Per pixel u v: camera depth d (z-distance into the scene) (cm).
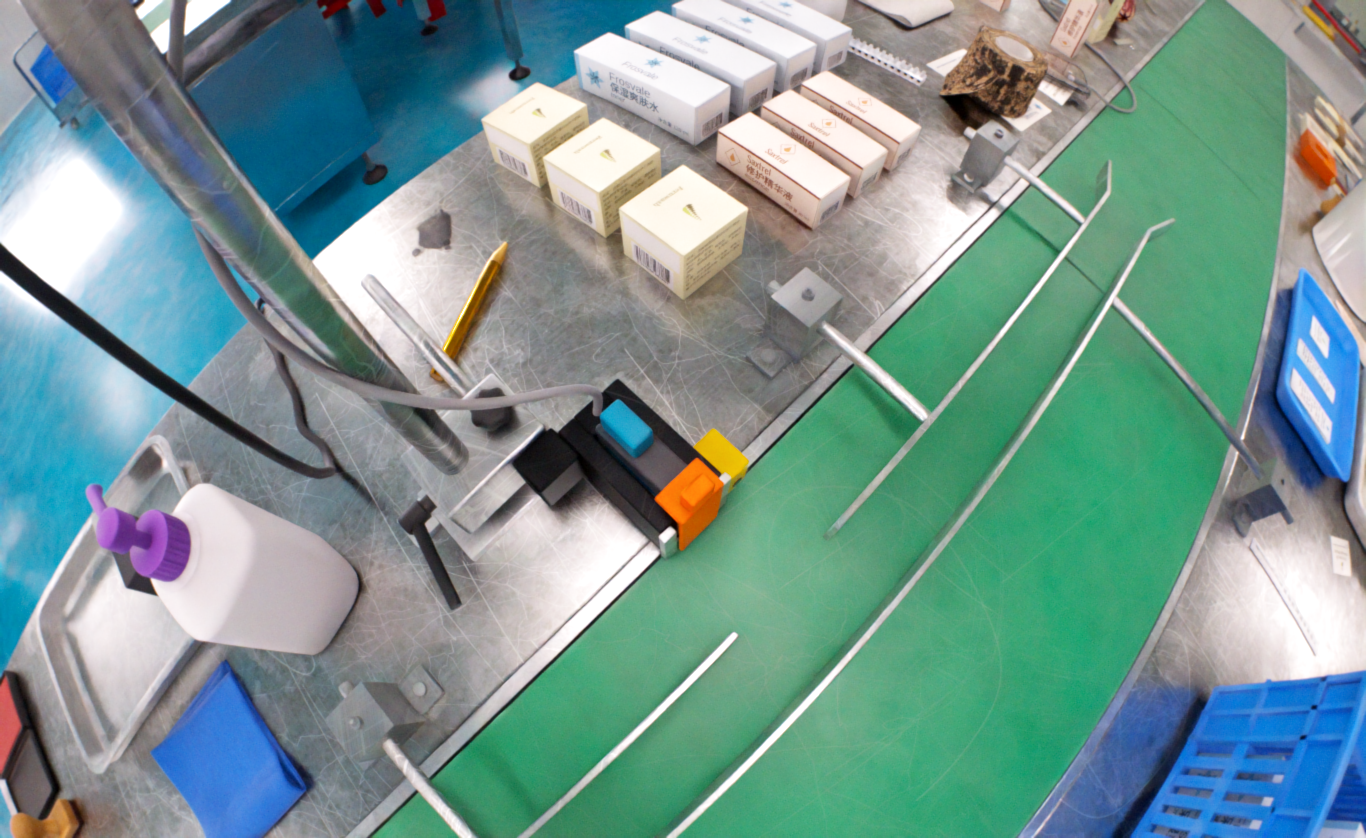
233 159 11.0
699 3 47.5
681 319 41.7
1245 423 40.5
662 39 45.3
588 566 37.1
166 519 21.5
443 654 35.6
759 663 35.4
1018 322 41.9
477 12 169.2
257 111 95.9
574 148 40.0
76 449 122.6
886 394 40.0
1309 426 37.5
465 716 34.6
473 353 41.1
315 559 31.4
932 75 51.0
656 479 31.0
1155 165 49.2
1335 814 23.5
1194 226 46.8
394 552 37.3
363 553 37.2
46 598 32.6
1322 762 18.4
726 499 38.0
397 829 32.3
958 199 45.6
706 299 42.2
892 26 53.8
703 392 40.2
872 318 41.9
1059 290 43.0
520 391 40.2
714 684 35.0
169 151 8.8
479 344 41.3
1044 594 36.3
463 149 47.0
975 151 44.0
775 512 37.8
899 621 36.0
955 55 52.4
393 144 147.7
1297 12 66.2
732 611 36.2
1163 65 58.0
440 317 42.0
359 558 37.1
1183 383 38.1
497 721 34.3
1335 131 63.9
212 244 12.3
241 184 11.5
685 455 32.7
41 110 208.8
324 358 19.0
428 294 42.6
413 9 173.4
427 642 35.7
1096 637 35.4
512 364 40.8
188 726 33.0
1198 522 37.6
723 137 42.7
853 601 36.3
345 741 29.4
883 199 45.2
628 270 42.9
